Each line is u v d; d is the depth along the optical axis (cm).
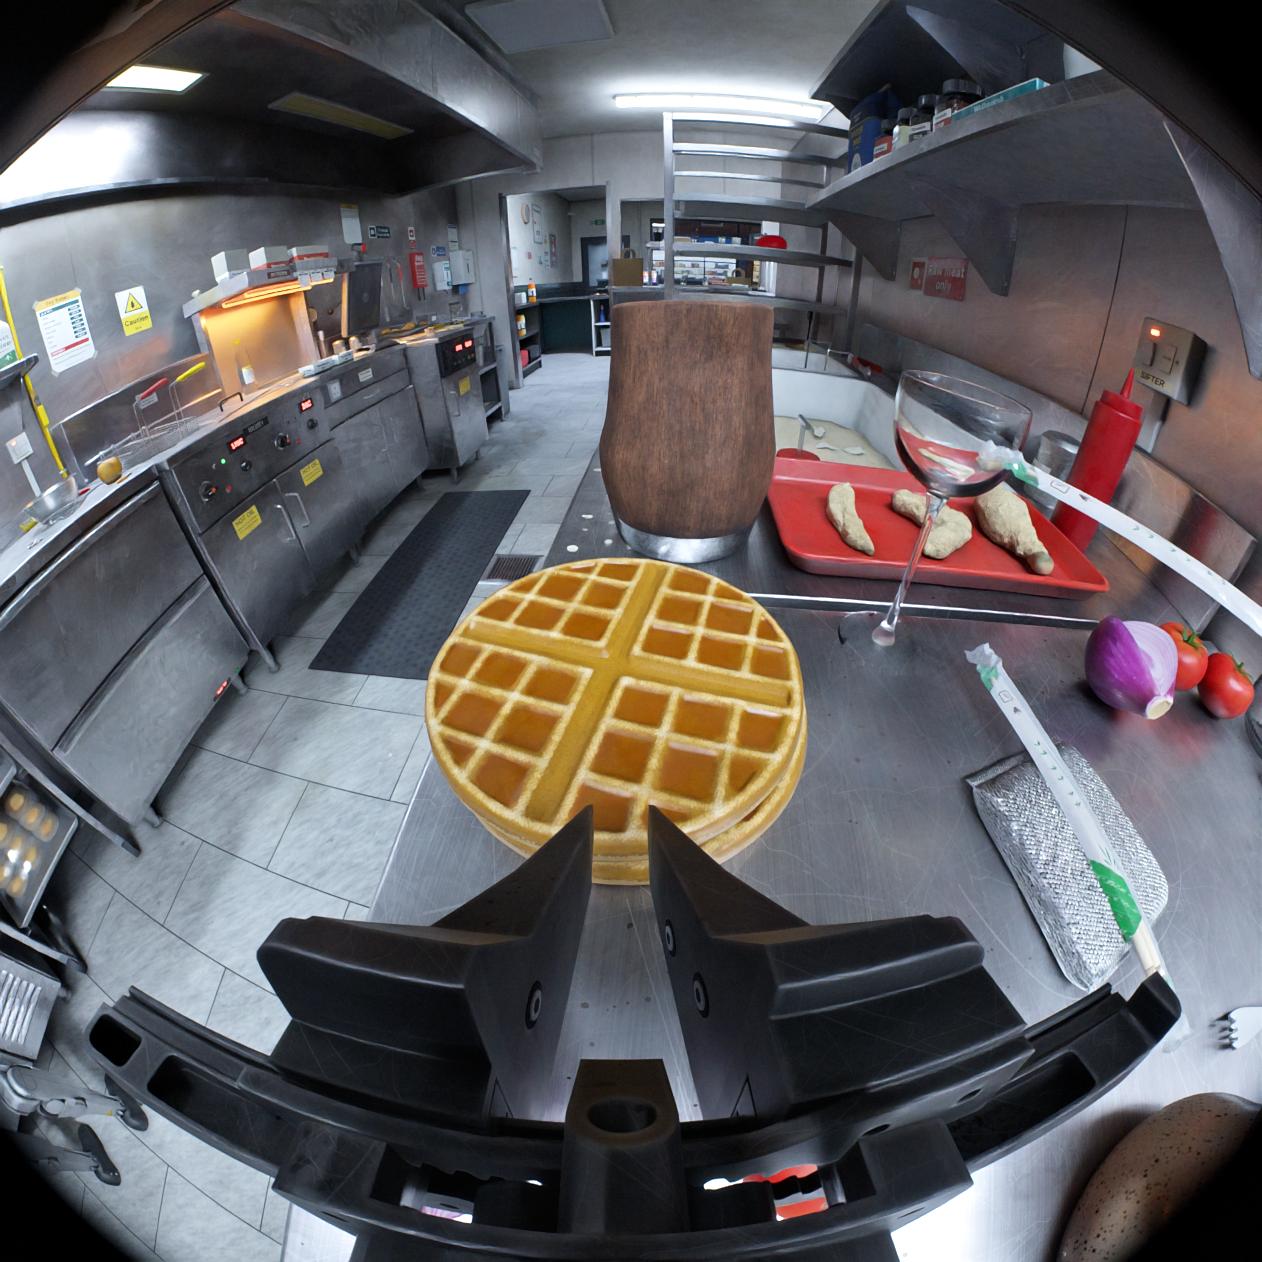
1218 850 12.0
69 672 64.1
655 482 28.8
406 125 176.7
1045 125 17.9
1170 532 29.6
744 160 286.1
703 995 6.1
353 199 202.3
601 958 14.7
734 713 18.6
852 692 24.2
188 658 105.9
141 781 84.8
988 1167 6.3
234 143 100.5
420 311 323.5
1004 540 34.9
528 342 535.4
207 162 93.4
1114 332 34.2
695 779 16.6
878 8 27.2
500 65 137.9
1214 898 10.3
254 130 106.1
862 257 105.5
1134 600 30.4
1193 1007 7.0
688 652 21.4
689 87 185.1
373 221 230.2
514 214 463.8
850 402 94.1
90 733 69.4
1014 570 33.2
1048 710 22.0
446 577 189.5
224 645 121.3
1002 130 23.0
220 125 86.6
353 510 182.9
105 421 92.9
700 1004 6.1
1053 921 12.2
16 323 47.7
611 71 163.3
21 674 49.7
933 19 23.8
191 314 120.6
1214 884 10.8
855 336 130.9
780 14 90.6
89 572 69.5
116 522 74.7
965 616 29.9
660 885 9.2
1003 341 59.5
